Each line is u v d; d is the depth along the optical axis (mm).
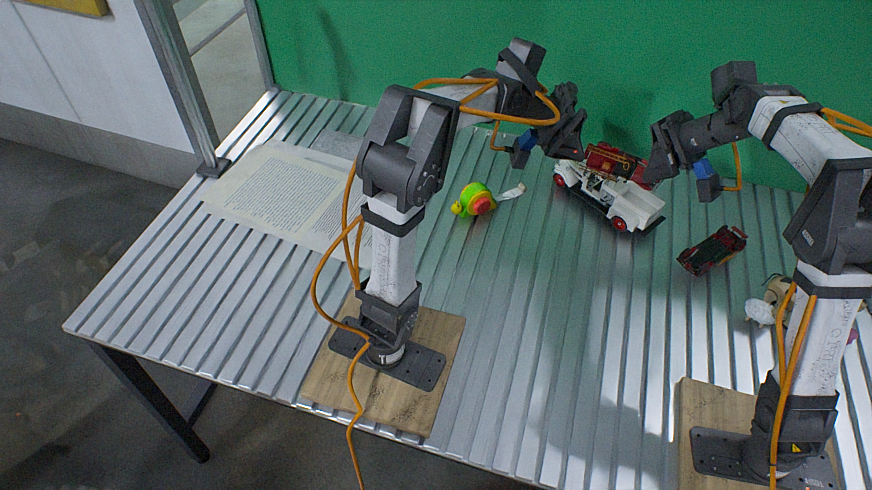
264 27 1353
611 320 997
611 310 1011
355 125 1388
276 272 1071
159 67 1784
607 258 1093
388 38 1266
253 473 1522
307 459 1548
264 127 1387
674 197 1208
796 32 987
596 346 961
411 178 640
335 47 1331
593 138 1288
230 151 1314
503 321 1010
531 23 1133
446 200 1219
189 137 1992
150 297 1032
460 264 1099
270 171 1264
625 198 1103
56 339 1806
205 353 954
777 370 728
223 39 3096
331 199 1200
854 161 603
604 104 1215
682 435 839
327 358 927
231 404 1656
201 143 1208
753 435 759
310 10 1277
